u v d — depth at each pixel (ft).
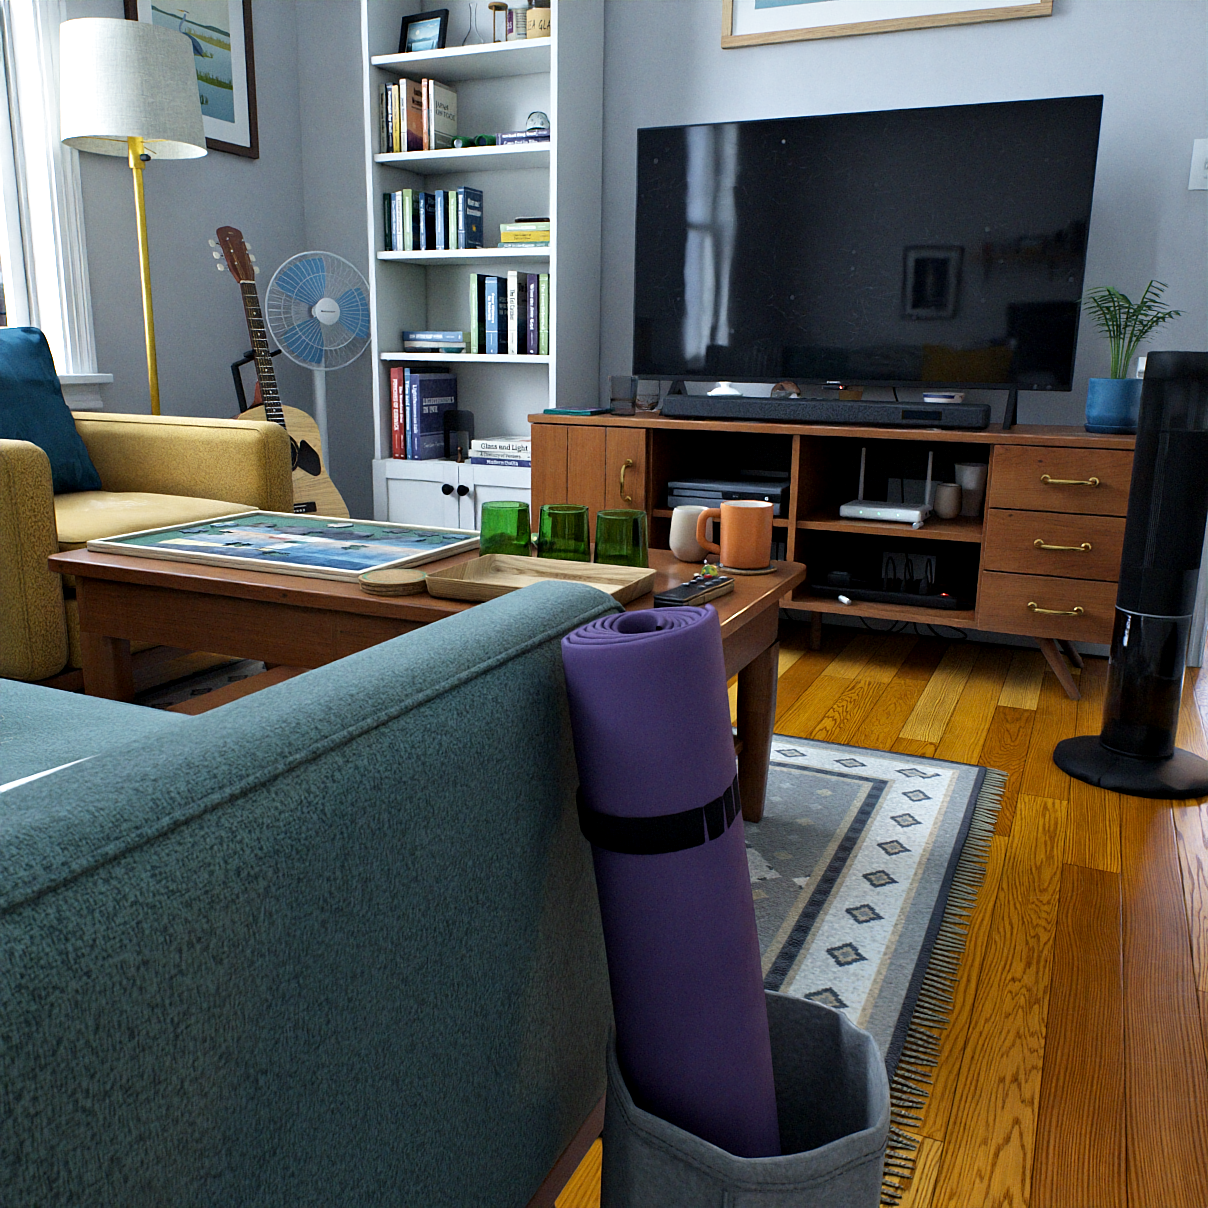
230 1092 1.474
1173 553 6.344
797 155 8.879
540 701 2.228
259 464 7.935
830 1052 2.699
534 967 2.323
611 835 2.182
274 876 1.498
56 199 9.152
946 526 8.564
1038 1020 4.250
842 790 6.394
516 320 10.203
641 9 10.022
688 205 9.329
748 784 5.895
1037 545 7.864
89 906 1.251
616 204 10.485
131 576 5.392
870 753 6.989
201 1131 1.429
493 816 2.080
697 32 9.855
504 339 10.422
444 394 11.161
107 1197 1.289
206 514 7.457
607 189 10.493
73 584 6.520
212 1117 1.446
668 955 2.207
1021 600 8.054
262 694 1.775
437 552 5.684
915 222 8.609
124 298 9.922
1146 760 6.628
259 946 1.484
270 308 11.646
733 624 4.604
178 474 8.250
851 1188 2.262
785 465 9.982
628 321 10.668
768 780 6.529
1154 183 8.627
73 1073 1.222
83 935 1.236
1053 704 8.108
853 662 9.130
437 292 11.347
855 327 8.956
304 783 1.592
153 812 1.383
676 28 9.925
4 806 1.331
